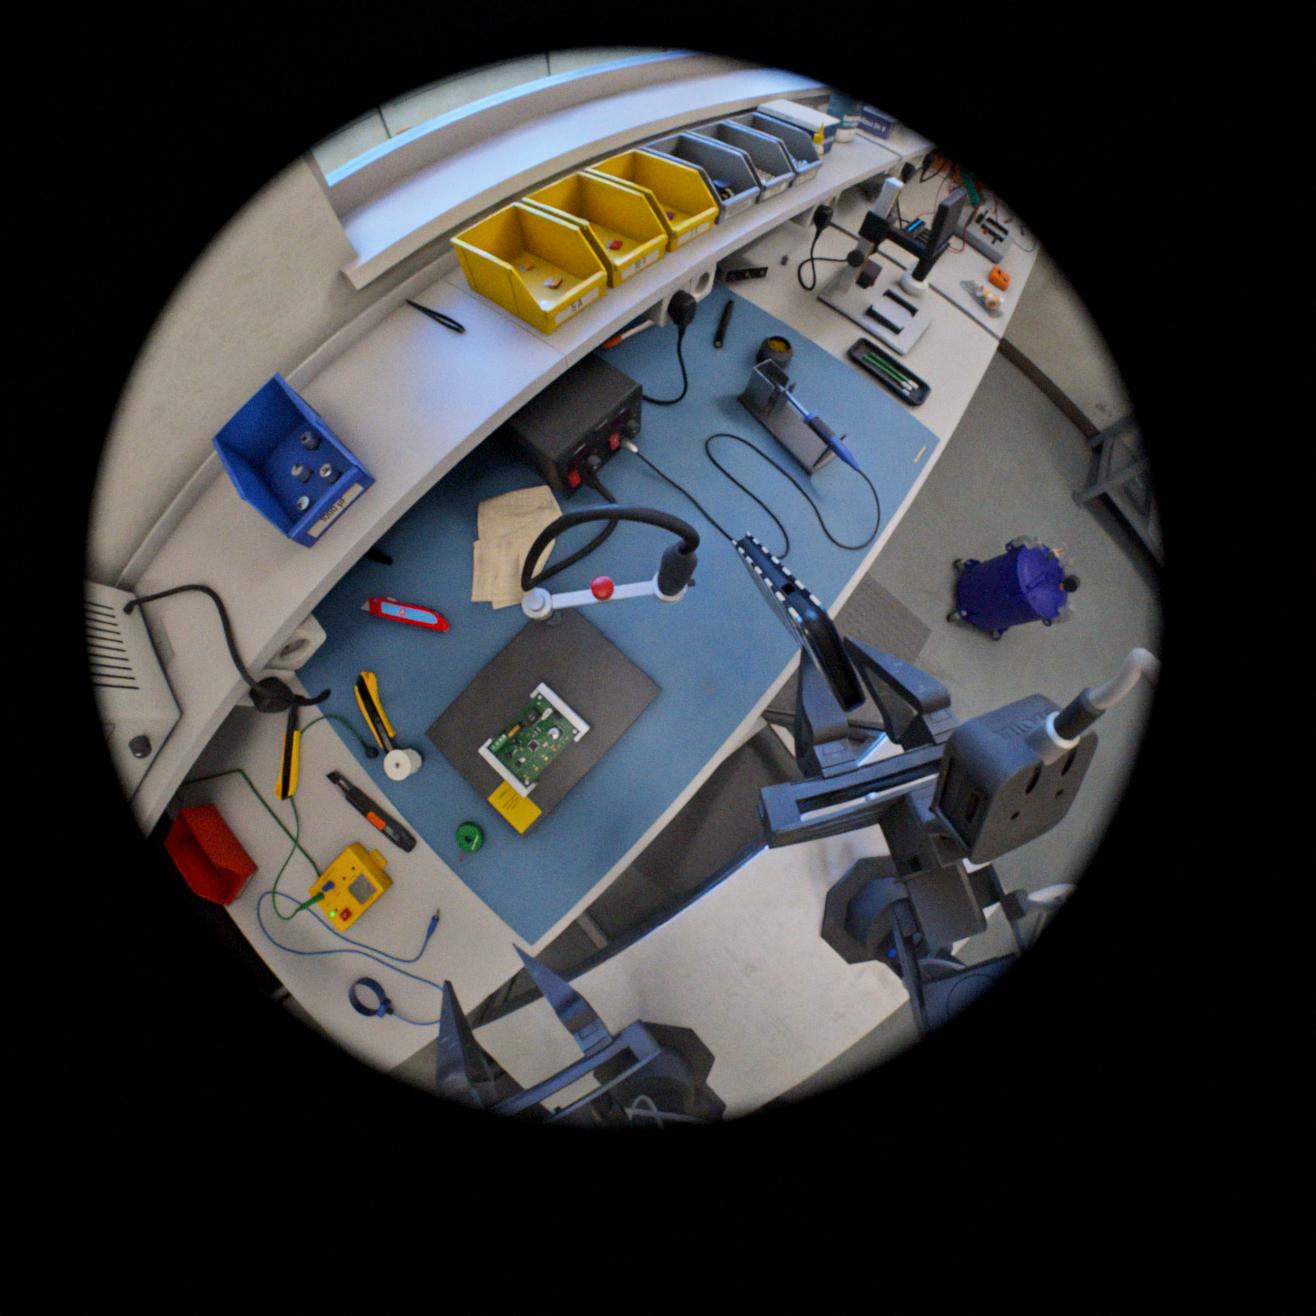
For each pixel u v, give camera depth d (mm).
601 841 538
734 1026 505
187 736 316
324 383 422
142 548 347
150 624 347
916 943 420
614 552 645
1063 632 1490
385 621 619
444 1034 172
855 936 503
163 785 301
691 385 728
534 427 558
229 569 363
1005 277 834
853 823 178
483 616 621
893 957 430
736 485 674
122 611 313
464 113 410
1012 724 96
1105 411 1584
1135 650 55
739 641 609
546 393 574
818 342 764
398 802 549
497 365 419
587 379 579
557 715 547
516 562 637
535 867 528
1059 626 1498
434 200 400
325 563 363
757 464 685
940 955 366
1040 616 1138
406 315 447
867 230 623
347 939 488
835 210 918
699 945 549
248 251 273
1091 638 1478
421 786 556
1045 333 1610
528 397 426
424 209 395
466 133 432
